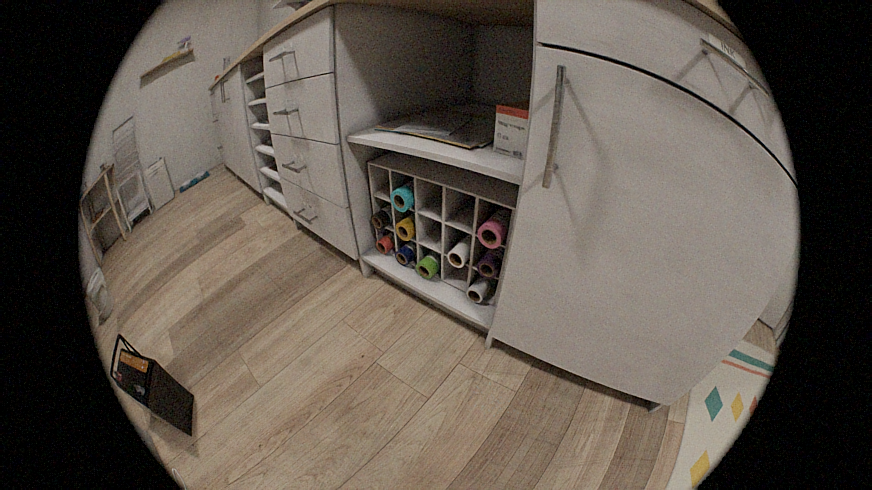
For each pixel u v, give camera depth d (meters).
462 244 0.680
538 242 0.441
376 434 0.494
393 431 0.505
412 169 0.677
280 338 0.692
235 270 0.915
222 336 0.644
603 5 0.187
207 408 0.409
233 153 1.439
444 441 0.488
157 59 0.813
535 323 0.532
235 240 1.083
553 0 0.224
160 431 0.211
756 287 0.163
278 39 0.578
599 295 0.408
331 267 0.969
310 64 0.551
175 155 1.611
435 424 0.527
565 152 0.341
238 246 1.046
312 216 0.929
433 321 0.792
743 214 0.171
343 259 1.008
